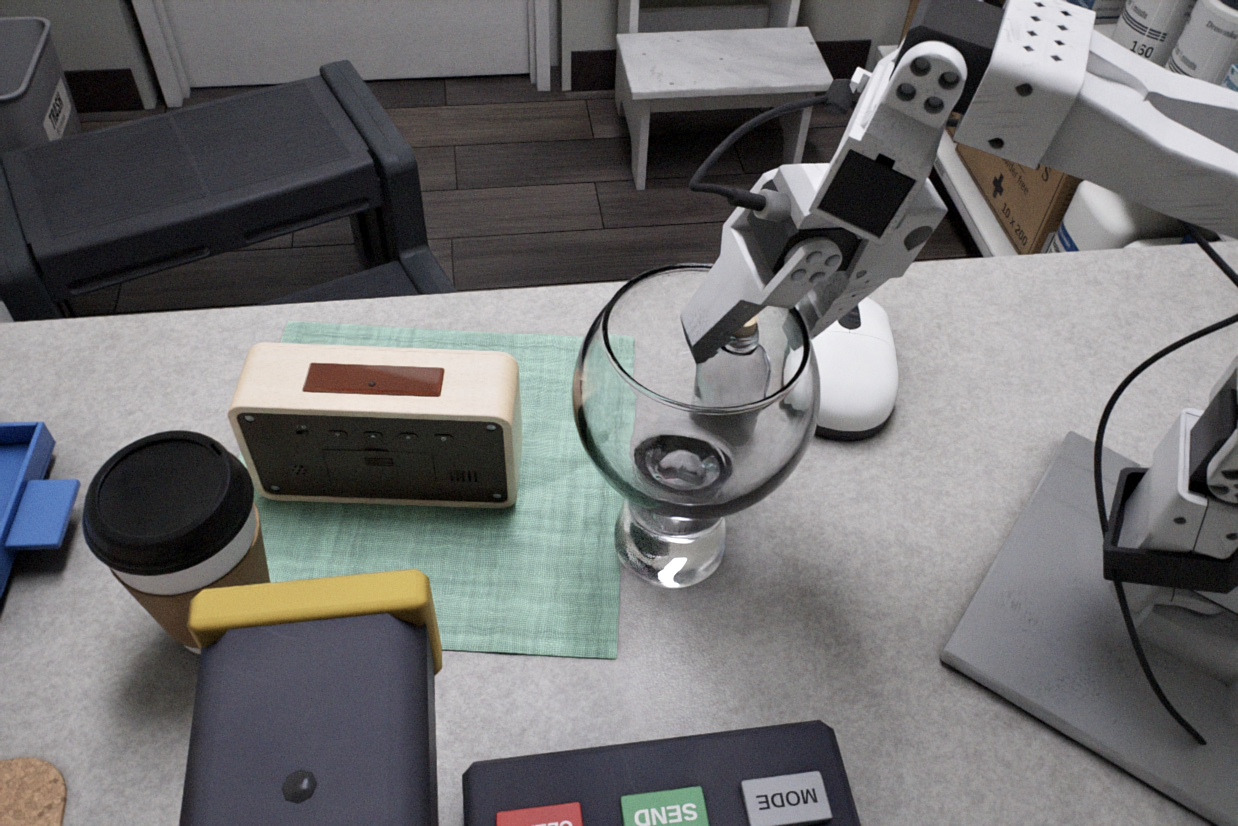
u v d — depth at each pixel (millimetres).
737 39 2100
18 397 584
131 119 2260
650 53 2053
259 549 451
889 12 2366
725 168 2234
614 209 2129
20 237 1416
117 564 405
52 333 616
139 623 497
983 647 497
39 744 457
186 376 599
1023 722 483
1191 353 645
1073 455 576
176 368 603
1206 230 1658
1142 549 452
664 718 477
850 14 2356
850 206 370
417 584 321
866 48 2421
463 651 495
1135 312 667
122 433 570
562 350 622
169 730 464
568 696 482
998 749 474
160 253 1498
